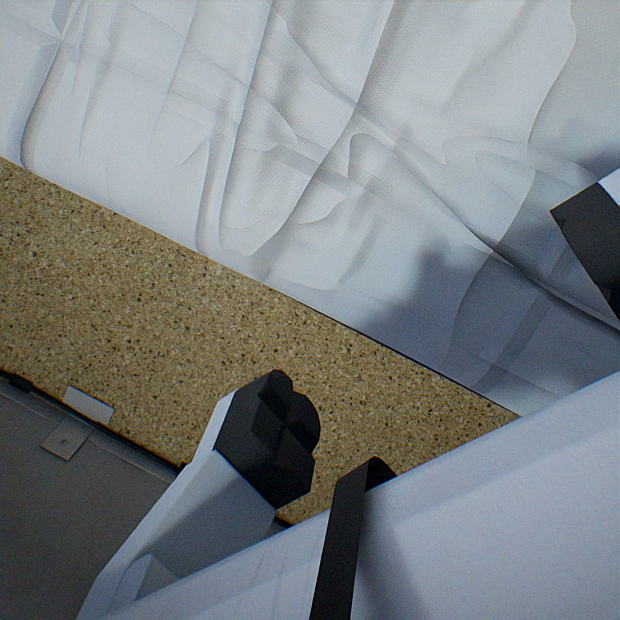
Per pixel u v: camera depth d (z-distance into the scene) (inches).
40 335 47.30
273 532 47.51
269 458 3.78
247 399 4.08
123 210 10.11
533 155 8.80
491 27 8.44
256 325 44.05
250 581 2.10
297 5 8.79
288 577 1.99
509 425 1.99
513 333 9.51
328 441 45.60
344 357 43.58
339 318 10.28
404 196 9.27
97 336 46.48
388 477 2.39
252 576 2.12
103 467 46.09
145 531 3.40
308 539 2.11
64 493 42.93
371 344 42.98
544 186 8.89
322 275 9.77
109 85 9.51
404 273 9.55
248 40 9.03
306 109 9.16
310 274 9.81
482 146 8.88
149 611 2.34
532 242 9.14
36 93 9.66
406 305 9.67
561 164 8.77
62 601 36.87
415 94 8.84
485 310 9.50
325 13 8.75
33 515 40.63
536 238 9.11
